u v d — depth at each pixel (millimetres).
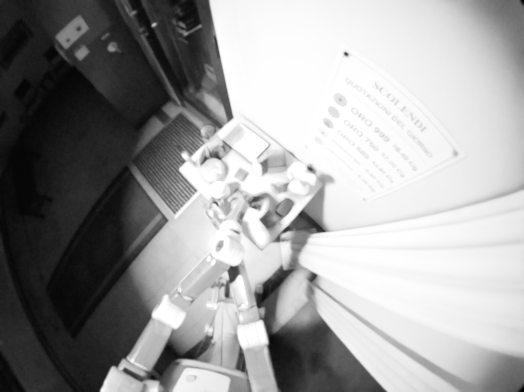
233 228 584
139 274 1562
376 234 373
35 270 1531
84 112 2048
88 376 1202
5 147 1783
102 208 1708
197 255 1600
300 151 872
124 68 1243
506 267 69
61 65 1888
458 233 159
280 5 323
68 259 1581
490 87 125
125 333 1414
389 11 184
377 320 539
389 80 294
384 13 194
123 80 1326
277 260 1577
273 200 875
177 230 1650
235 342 1040
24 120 1893
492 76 109
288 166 908
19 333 895
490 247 93
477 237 125
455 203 352
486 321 69
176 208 1690
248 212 866
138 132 1894
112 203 1717
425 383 174
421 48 196
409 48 215
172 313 533
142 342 432
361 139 498
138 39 1102
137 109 1704
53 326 1350
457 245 152
